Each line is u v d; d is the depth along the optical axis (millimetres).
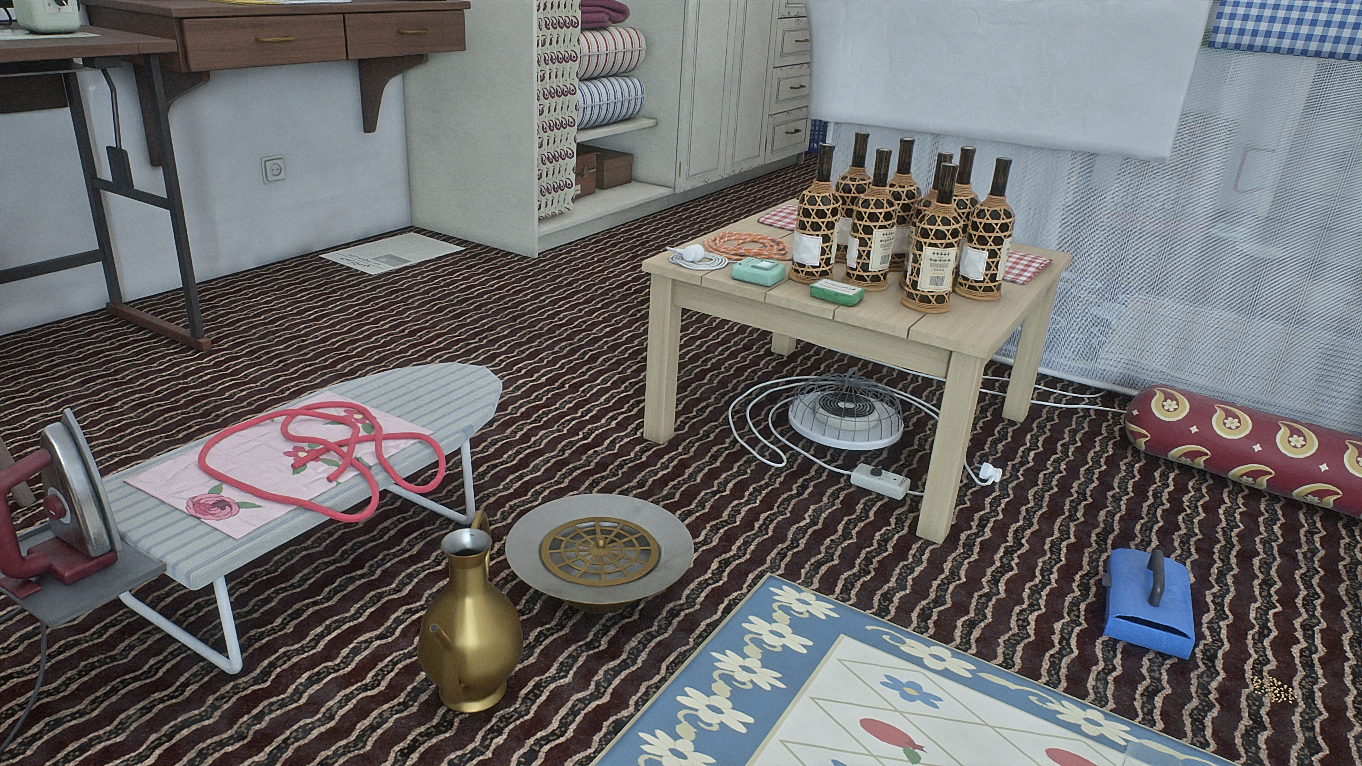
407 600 1564
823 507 1899
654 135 3894
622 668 1446
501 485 1907
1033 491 2003
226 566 1293
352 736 1296
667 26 3697
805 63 4636
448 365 1897
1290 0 1955
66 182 2471
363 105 3196
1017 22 2235
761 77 4270
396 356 2453
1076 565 1763
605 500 1707
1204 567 1780
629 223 3736
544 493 1889
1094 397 2461
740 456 2071
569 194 3406
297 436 1566
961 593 1665
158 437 2006
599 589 1484
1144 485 2053
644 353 2561
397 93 3320
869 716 1382
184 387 2225
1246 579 1752
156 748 1259
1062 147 2277
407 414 1696
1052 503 1962
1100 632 1588
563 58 3162
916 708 1402
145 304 2683
